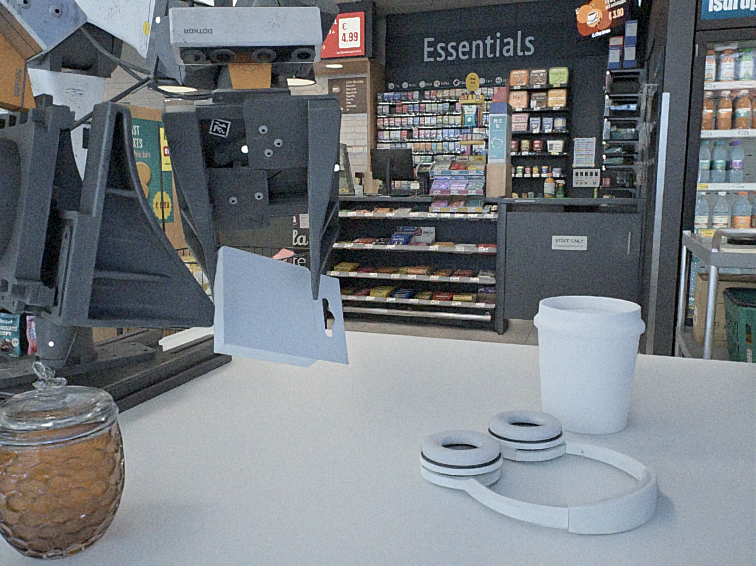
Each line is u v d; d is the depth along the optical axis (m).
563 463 0.631
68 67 0.698
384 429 0.719
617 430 0.708
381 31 7.521
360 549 0.483
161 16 0.524
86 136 0.712
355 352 1.047
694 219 3.399
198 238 0.426
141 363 0.815
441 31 7.169
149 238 0.322
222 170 0.440
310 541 0.494
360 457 0.646
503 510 0.522
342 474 0.608
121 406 0.770
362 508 0.544
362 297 4.979
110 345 0.931
